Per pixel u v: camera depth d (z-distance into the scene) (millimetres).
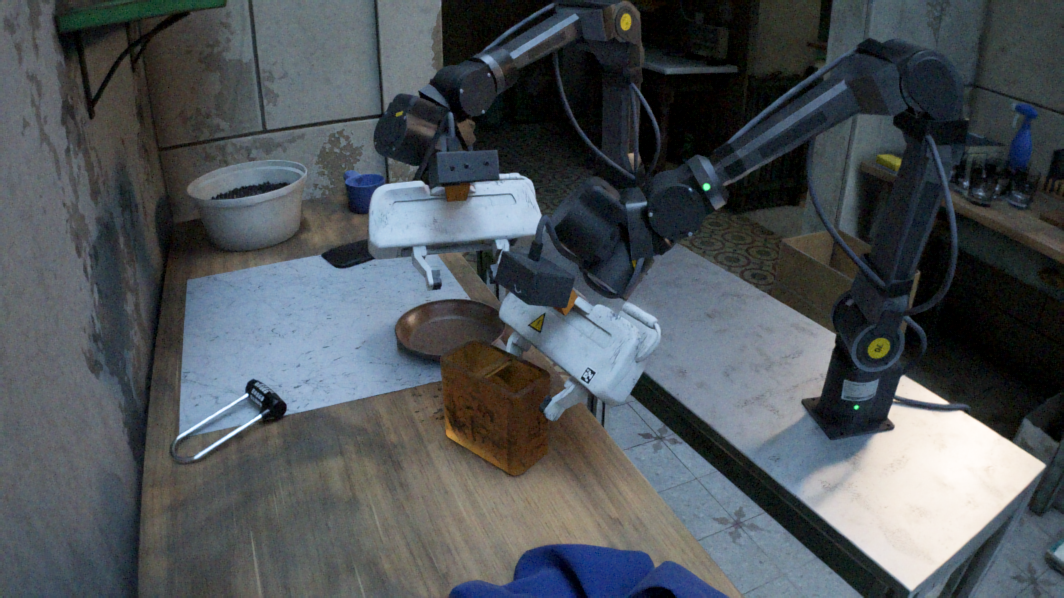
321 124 1428
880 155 2026
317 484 677
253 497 656
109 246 760
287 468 697
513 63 811
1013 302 2254
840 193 2166
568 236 672
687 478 1906
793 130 609
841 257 2204
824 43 2175
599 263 686
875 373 717
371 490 672
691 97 3927
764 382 850
